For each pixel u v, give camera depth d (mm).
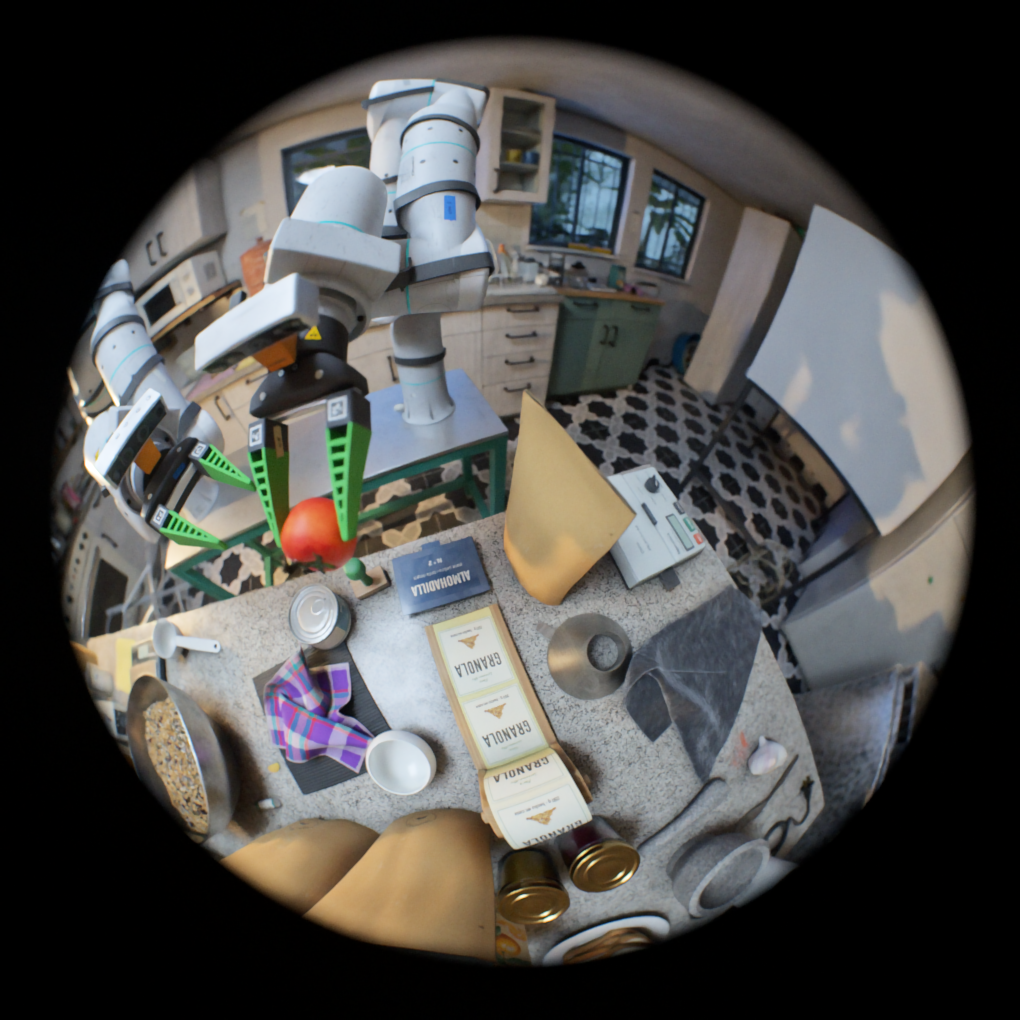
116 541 568
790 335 672
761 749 195
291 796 159
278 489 160
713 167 712
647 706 280
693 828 155
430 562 375
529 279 1316
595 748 253
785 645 1044
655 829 168
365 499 1520
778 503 1687
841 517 1232
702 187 1043
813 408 703
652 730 259
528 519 276
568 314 1501
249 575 1162
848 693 339
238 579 1134
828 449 689
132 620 542
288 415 157
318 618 291
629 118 491
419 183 175
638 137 705
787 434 2037
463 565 376
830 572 996
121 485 90
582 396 2212
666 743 248
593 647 332
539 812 142
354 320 174
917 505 284
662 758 235
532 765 193
